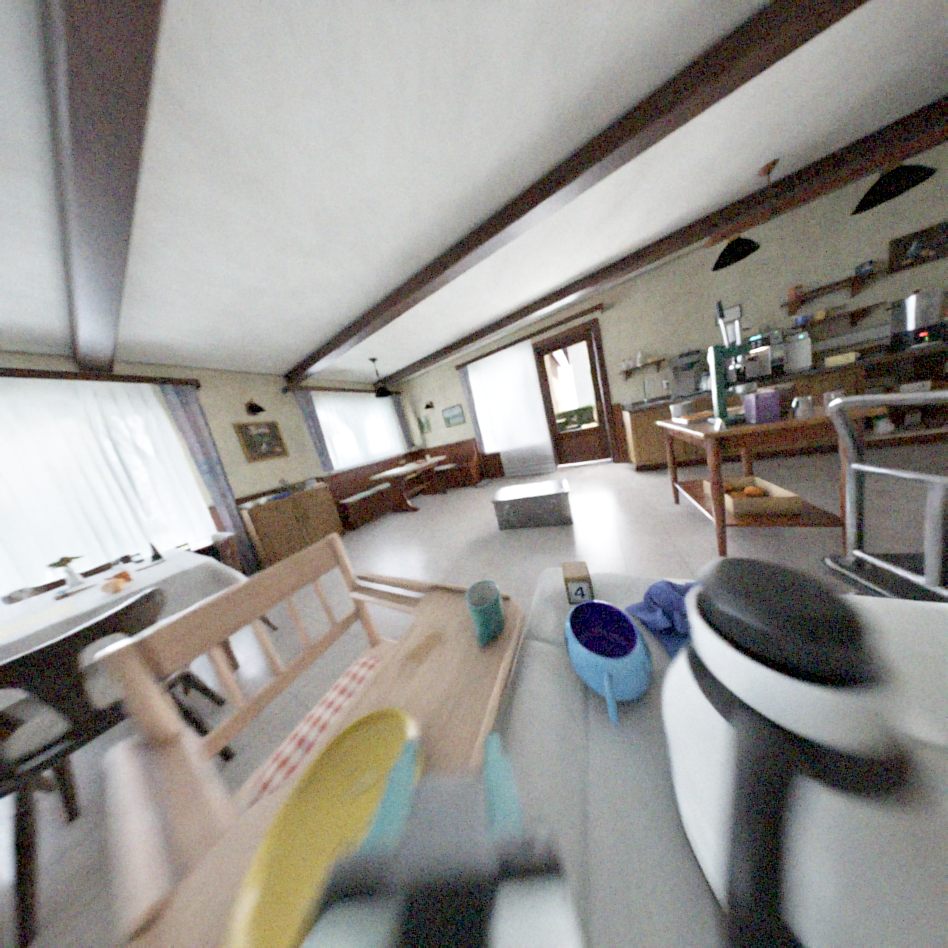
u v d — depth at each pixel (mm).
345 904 76
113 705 789
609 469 3436
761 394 1104
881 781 99
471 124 1129
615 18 918
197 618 403
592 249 2279
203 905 195
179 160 1011
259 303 1927
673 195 1861
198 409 2491
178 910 195
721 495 1251
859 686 107
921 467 1690
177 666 378
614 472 3246
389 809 113
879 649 110
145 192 1086
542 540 1958
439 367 4732
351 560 2486
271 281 1742
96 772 996
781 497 1236
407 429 5275
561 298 2898
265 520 2635
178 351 2284
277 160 1088
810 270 2393
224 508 2552
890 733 101
